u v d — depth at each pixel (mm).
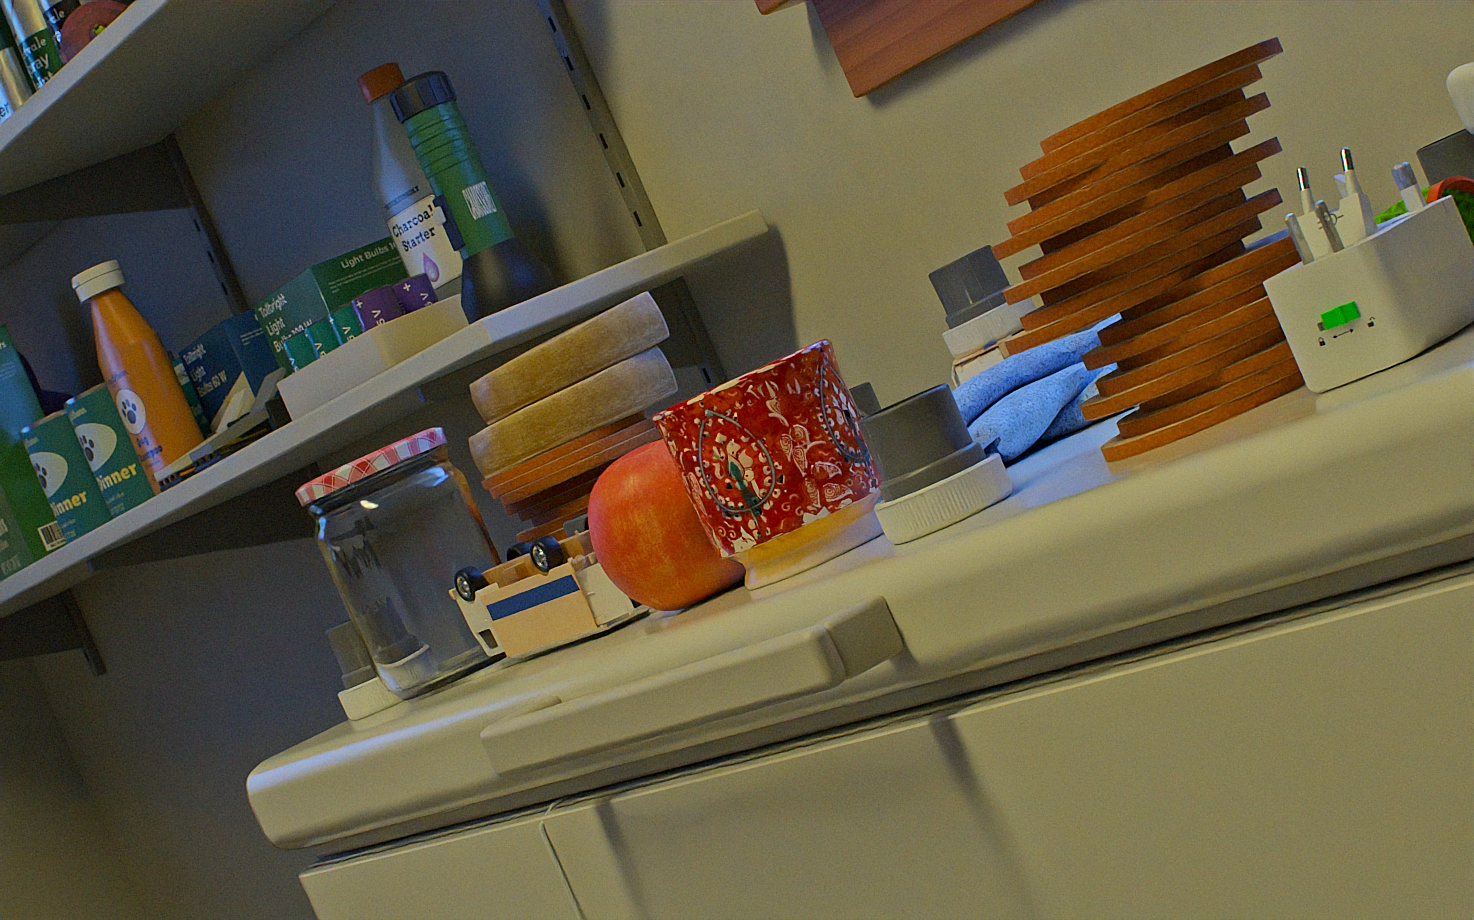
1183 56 1772
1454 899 971
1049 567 1059
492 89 2308
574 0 2192
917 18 1909
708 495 1268
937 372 2037
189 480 2327
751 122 2091
